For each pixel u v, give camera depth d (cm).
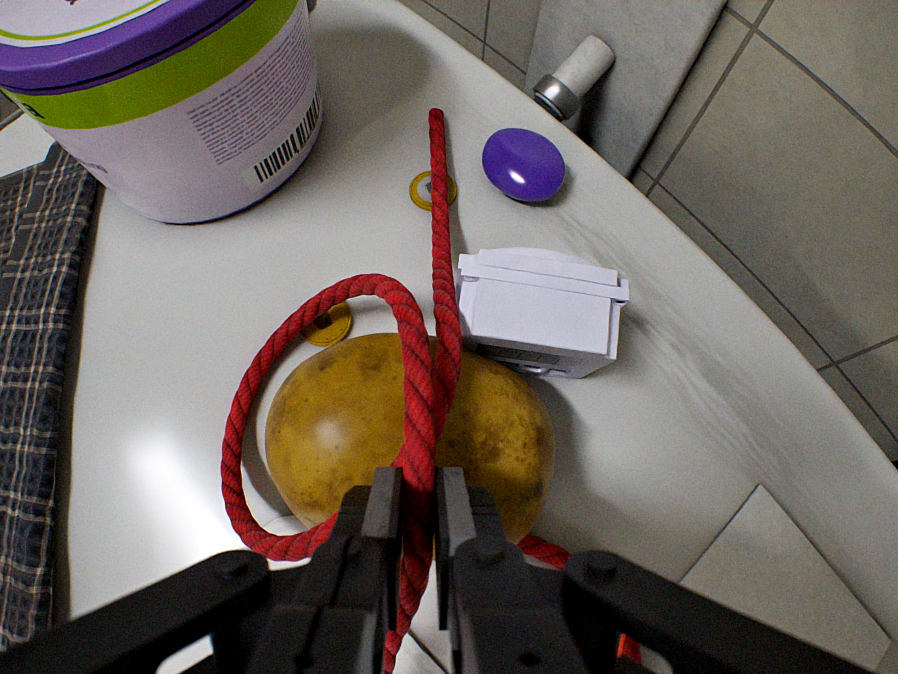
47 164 22.9
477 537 8.5
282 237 22.2
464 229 22.6
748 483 19.2
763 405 20.4
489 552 7.8
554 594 7.6
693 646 5.5
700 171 31.8
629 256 22.5
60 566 17.1
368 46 26.4
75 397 19.4
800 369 21.0
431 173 22.5
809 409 20.4
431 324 21.1
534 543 17.7
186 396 19.7
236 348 20.4
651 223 23.1
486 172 22.8
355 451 12.9
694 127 29.7
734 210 31.5
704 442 19.8
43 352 19.1
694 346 21.1
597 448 19.6
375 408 13.3
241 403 18.9
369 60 26.0
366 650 5.6
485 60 41.9
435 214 21.2
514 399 14.8
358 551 7.7
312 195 22.9
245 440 19.2
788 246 29.5
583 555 7.9
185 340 20.5
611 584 7.1
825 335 31.1
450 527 9.1
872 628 16.9
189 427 19.3
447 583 8.9
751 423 20.1
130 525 17.9
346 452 12.9
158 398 19.6
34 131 24.3
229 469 17.4
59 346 19.2
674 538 18.5
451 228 22.6
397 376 14.0
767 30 21.2
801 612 17.3
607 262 22.3
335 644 5.1
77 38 11.9
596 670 7.1
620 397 20.3
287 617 5.5
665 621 6.1
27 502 16.7
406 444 11.6
